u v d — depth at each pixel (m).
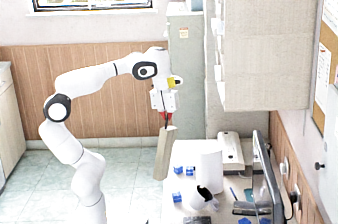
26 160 4.310
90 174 2.026
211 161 2.236
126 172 4.023
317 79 1.675
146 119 4.316
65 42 4.056
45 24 3.999
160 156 2.231
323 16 1.586
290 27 1.737
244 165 2.455
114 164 4.157
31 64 4.141
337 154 1.200
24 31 4.032
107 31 4.001
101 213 2.152
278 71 1.808
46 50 4.083
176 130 2.252
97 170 2.078
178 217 2.184
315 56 1.680
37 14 3.939
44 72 4.166
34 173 4.094
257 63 1.798
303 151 1.993
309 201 1.883
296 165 2.085
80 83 1.979
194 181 2.452
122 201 3.639
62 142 2.007
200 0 3.438
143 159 4.210
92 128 4.375
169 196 2.341
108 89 4.208
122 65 2.129
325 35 1.568
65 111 1.939
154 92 2.142
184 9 3.561
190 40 3.481
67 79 1.978
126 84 4.182
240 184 2.406
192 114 3.728
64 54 4.091
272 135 2.741
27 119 4.363
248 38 1.759
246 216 2.167
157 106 2.165
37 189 3.862
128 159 4.224
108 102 4.261
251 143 2.725
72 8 4.004
